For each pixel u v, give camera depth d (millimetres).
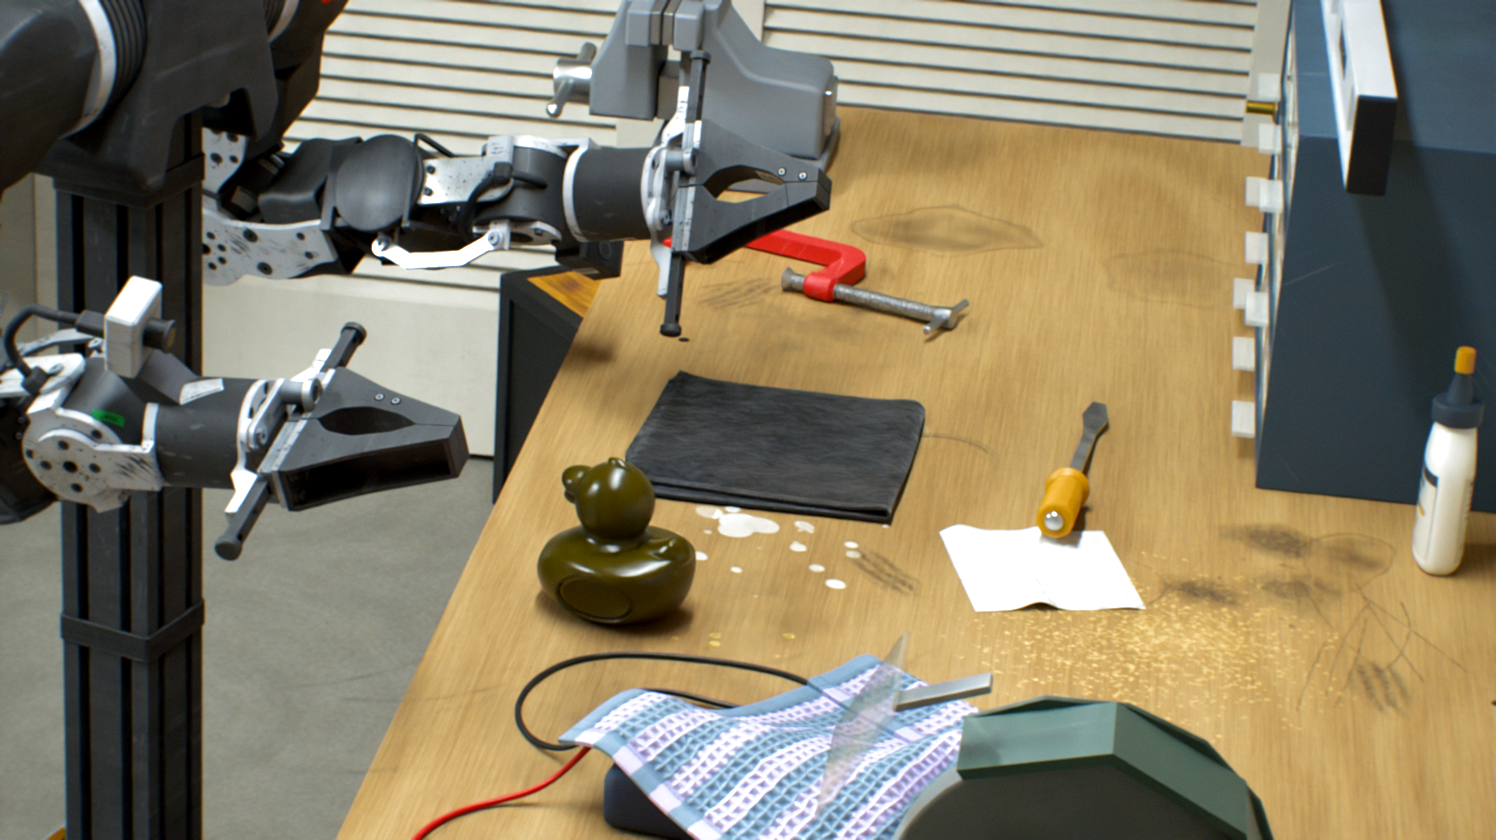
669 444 2171
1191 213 2641
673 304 2155
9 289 4356
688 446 2170
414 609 3996
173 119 2001
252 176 2305
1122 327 2421
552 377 3838
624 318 2383
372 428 1798
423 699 1872
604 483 1939
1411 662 1980
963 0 4086
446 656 1918
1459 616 2038
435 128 4209
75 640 2169
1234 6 4045
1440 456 2062
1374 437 2164
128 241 2065
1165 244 2577
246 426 1769
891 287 2465
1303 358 2150
